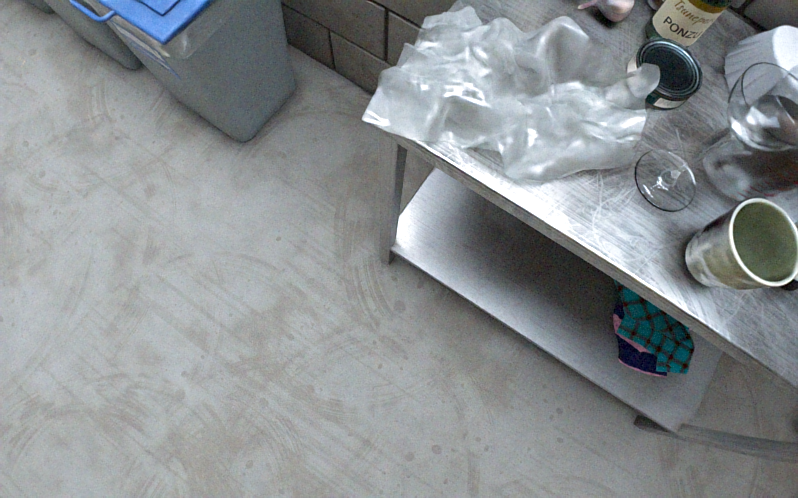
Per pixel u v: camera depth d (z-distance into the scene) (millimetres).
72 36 1412
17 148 1285
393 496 1081
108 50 1298
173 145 1314
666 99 480
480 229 1081
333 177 1313
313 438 1110
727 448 811
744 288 387
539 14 532
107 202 1253
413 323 1206
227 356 1154
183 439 1089
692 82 483
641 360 1006
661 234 459
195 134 1328
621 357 1001
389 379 1162
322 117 1366
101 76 1371
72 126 1315
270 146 1330
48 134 1304
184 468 1069
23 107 1327
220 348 1159
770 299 446
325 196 1294
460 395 1160
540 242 1080
